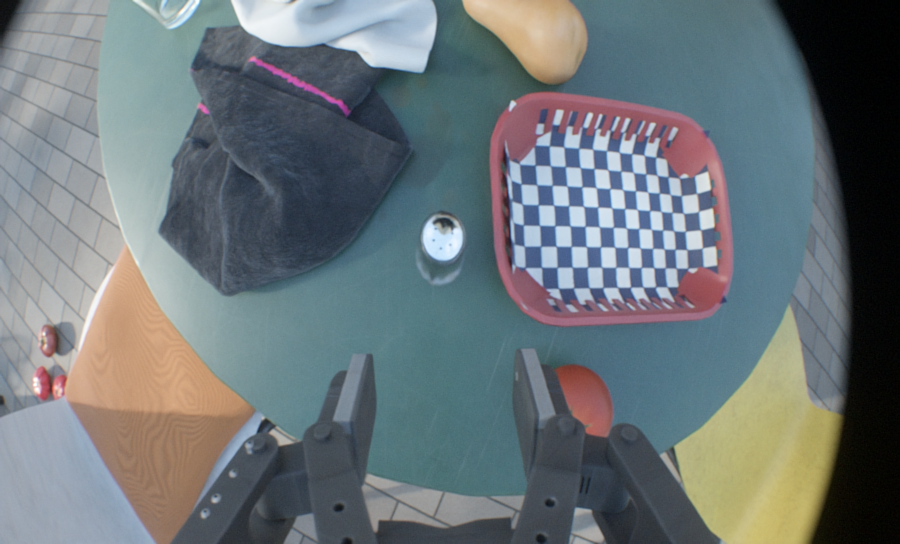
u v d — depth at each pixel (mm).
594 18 334
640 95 329
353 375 142
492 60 341
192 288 357
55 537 475
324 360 346
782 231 312
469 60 342
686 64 325
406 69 323
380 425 342
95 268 1152
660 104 328
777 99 312
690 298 302
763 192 315
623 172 327
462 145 341
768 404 573
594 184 329
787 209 311
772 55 312
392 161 325
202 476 603
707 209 296
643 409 325
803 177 308
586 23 334
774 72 312
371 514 1070
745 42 317
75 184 1170
